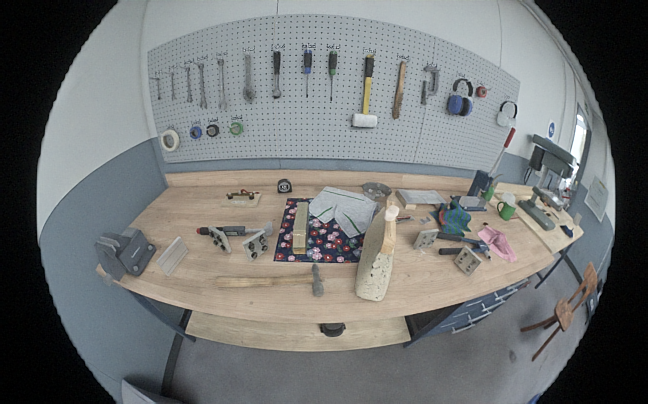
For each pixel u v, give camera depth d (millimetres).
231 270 501
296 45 584
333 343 896
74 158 261
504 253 551
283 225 691
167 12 369
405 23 535
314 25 537
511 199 907
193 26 470
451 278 494
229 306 404
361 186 981
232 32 517
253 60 604
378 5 492
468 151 865
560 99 554
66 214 231
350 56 619
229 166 896
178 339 830
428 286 477
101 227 442
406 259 569
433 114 758
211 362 803
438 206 825
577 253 1035
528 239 623
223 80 635
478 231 689
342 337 928
